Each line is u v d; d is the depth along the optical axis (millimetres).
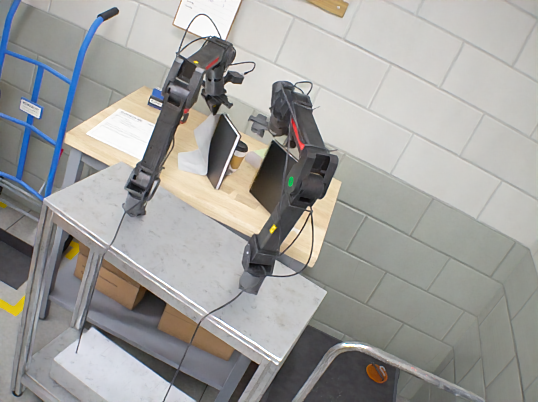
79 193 1610
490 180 2198
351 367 2527
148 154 1563
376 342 2672
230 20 2129
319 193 1352
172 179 1869
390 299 2550
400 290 2517
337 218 2443
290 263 1881
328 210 2108
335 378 2431
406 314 2563
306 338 2577
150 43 2311
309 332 2619
